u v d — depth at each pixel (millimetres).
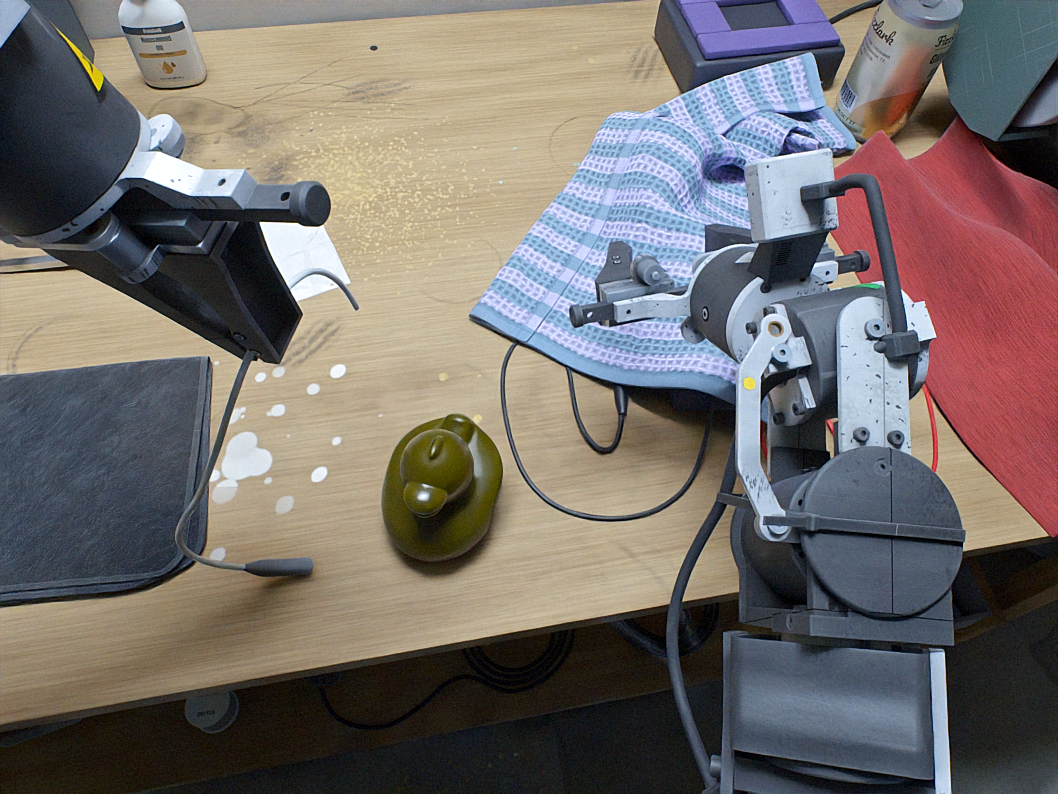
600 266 612
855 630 284
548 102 719
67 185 225
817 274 443
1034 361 567
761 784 306
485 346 578
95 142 226
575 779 1249
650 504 520
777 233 345
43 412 523
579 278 609
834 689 288
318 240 620
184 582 479
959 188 676
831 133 692
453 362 570
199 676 452
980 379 575
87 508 490
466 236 632
